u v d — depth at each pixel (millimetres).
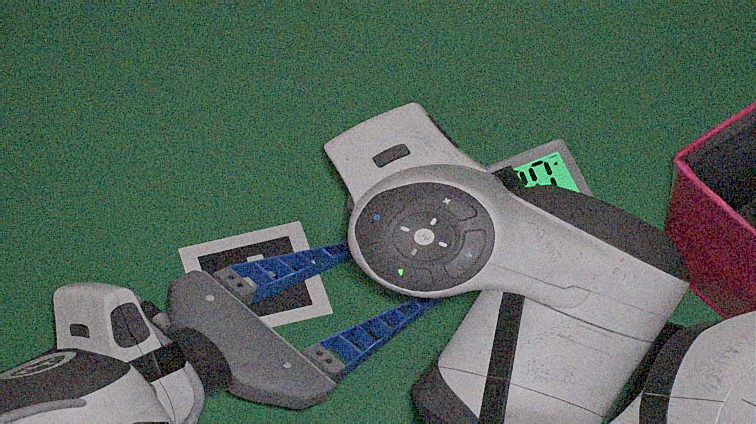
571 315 989
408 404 1348
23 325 1398
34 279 1410
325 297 1383
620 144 1404
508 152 1410
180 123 1444
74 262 1412
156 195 1425
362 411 1350
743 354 785
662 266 995
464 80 1435
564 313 996
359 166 1113
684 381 812
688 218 1188
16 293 1407
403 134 1111
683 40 1429
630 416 854
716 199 1092
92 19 1484
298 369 1201
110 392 1023
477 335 1012
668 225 1254
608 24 1440
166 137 1441
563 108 1419
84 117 1454
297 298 1385
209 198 1420
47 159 1444
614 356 1000
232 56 1460
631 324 996
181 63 1463
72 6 1490
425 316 1371
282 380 1192
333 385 1206
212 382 1180
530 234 974
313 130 1432
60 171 1440
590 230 993
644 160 1398
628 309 992
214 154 1432
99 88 1462
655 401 827
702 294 1351
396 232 968
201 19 1475
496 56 1439
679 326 1028
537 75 1430
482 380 1000
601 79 1424
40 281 1409
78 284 1164
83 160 1441
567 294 983
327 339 1227
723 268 1215
